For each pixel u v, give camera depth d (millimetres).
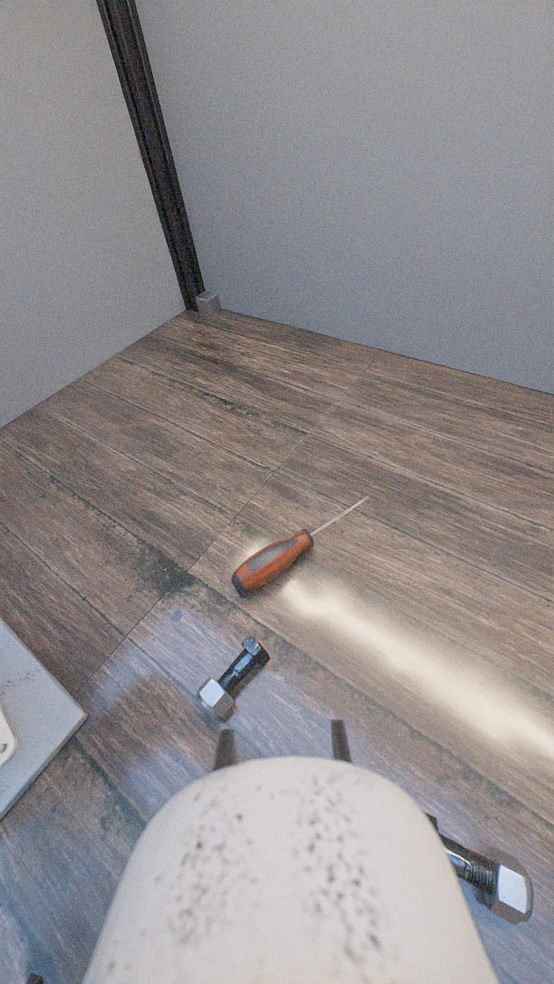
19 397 495
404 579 307
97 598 323
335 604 299
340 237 449
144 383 525
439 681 258
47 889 212
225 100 420
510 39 278
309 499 368
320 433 426
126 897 72
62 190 444
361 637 281
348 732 245
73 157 439
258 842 70
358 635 283
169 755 246
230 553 338
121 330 575
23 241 433
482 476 365
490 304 404
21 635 308
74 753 252
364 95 348
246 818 75
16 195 411
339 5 318
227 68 398
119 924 68
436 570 309
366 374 488
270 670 273
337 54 340
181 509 376
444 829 211
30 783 242
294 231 477
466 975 57
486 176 337
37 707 264
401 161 365
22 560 356
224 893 63
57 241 460
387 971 54
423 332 468
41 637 306
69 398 519
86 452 444
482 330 427
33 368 495
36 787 242
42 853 222
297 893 62
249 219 502
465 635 275
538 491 348
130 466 422
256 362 531
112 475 416
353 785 83
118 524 372
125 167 489
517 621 278
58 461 439
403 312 466
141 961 59
